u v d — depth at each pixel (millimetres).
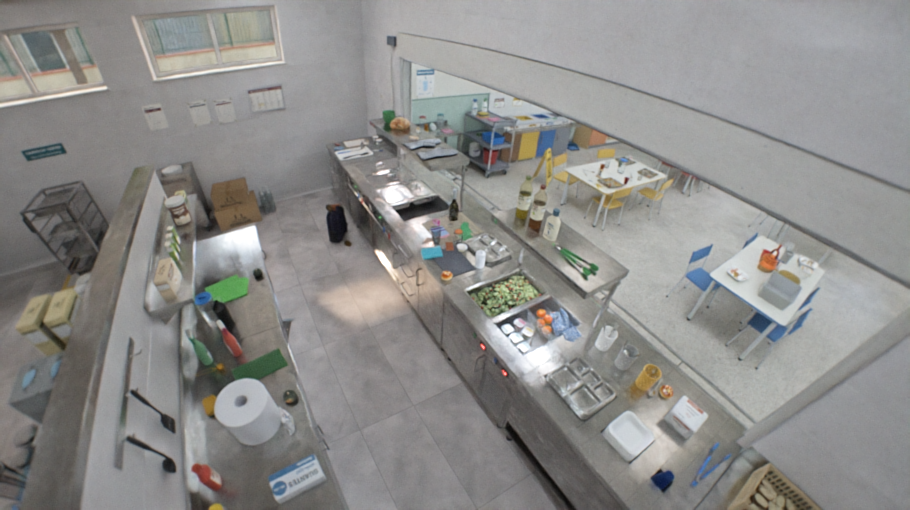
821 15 866
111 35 2843
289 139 4516
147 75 3211
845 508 1141
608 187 4413
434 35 2820
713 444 1573
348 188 4113
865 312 3604
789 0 920
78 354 1001
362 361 2926
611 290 1962
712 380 2846
